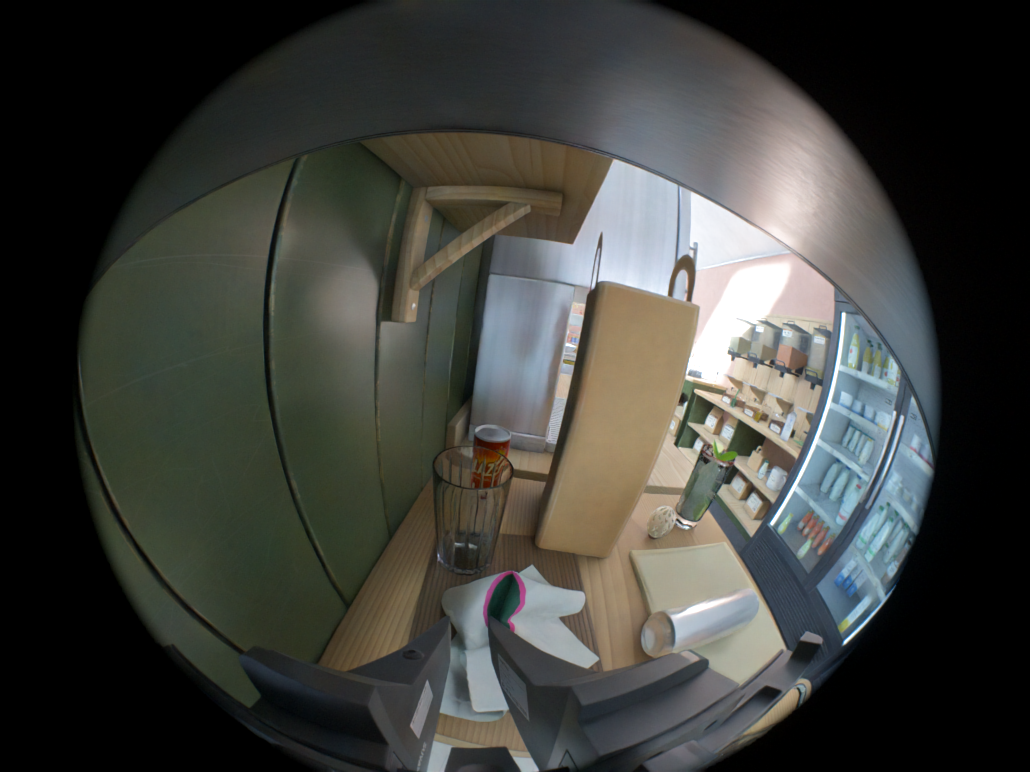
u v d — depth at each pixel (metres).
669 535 0.354
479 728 0.086
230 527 0.078
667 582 0.252
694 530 0.361
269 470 0.115
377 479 0.263
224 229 0.054
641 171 0.381
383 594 0.217
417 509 0.367
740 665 0.091
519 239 0.466
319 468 0.166
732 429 1.975
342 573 0.189
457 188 0.191
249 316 0.089
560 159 0.131
